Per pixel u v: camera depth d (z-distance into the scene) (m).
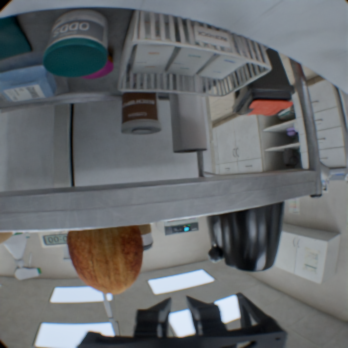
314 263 1.845
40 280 3.273
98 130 0.792
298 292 2.353
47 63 0.281
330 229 1.966
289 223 2.647
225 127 2.993
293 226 2.510
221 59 0.397
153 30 0.277
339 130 1.306
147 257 4.123
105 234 0.233
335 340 1.236
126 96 0.539
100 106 0.795
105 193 0.212
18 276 0.436
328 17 0.142
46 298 2.650
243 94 1.027
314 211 2.222
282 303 2.368
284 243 2.336
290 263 2.209
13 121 0.655
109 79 0.570
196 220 3.732
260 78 0.942
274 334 0.103
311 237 1.951
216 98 2.270
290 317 1.992
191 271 4.016
